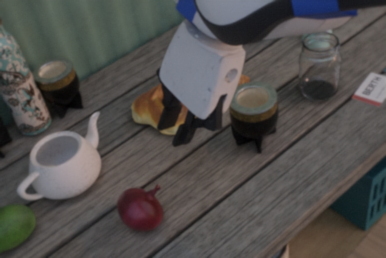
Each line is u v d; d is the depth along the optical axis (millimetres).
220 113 647
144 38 1259
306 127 946
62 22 1103
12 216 813
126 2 1184
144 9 1213
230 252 777
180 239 809
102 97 1111
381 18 1162
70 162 859
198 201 859
